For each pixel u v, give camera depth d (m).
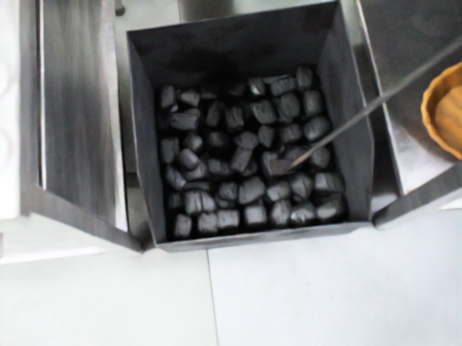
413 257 1.252
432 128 0.989
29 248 1.062
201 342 1.250
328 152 1.248
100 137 1.132
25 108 0.597
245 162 1.221
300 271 1.274
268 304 1.259
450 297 1.214
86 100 1.053
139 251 1.268
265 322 1.247
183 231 1.232
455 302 1.210
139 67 1.199
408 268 1.245
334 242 1.285
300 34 1.182
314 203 1.286
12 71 0.591
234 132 1.370
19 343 1.302
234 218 1.228
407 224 1.277
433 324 1.201
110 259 1.340
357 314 1.227
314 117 1.279
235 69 1.333
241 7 1.526
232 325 1.254
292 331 1.233
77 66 1.019
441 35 1.112
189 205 1.197
